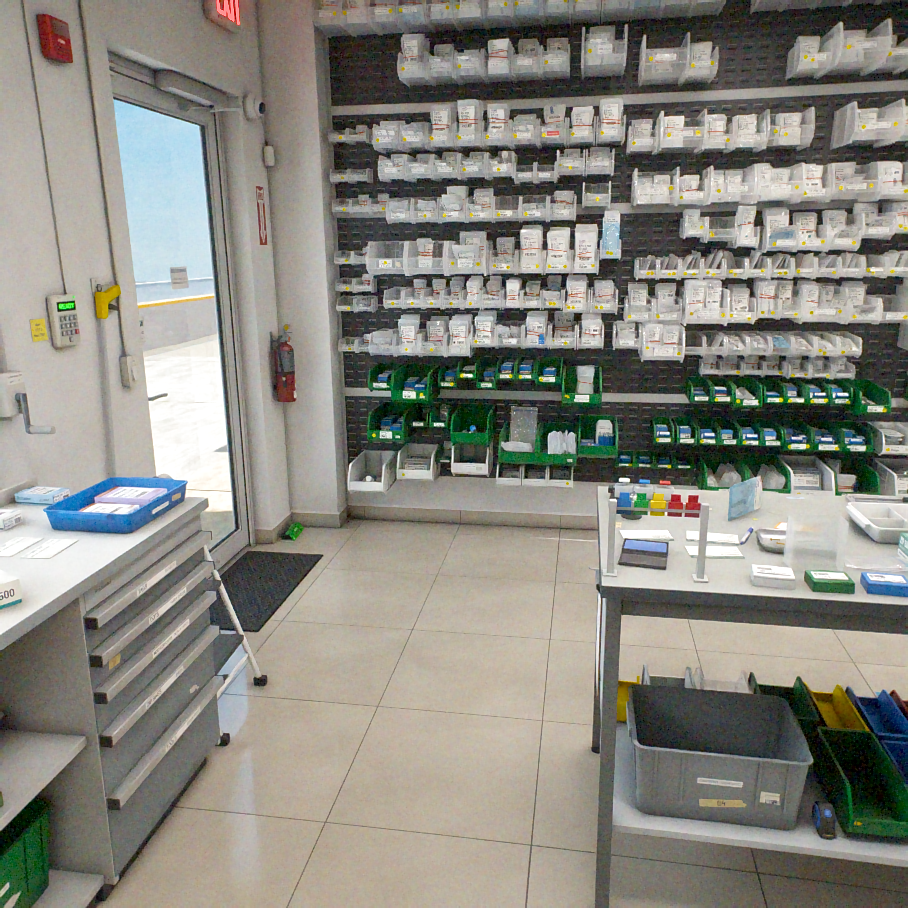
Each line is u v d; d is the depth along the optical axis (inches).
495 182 170.67
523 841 89.87
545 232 171.23
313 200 171.10
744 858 87.46
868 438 163.24
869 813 78.36
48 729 77.61
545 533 184.58
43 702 76.90
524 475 178.83
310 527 189.92
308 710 115.24
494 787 98.67
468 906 81.30
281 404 182.38
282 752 105.86
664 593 68.88
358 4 158.51
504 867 86.22
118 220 117.45
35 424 101.13
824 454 173.84
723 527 83.60
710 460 177.59
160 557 86.98
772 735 85.15
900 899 82.37
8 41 95.17
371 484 177.09
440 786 98.92
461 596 151.86
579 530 186.35
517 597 151.23
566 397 165.05
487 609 146.37
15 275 96.94
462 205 164.13
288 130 168.29
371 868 86.26
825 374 162.57
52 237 103.32
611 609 71.08
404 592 153.84
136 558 82.30
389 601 150.01
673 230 166.99
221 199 159.21
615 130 154.34
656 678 98.66
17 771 72.07
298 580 159.32
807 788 82.45
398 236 176.88
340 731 110.21
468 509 190.53
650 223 167.70
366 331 183.52
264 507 177.93
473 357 180.40
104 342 113.24
